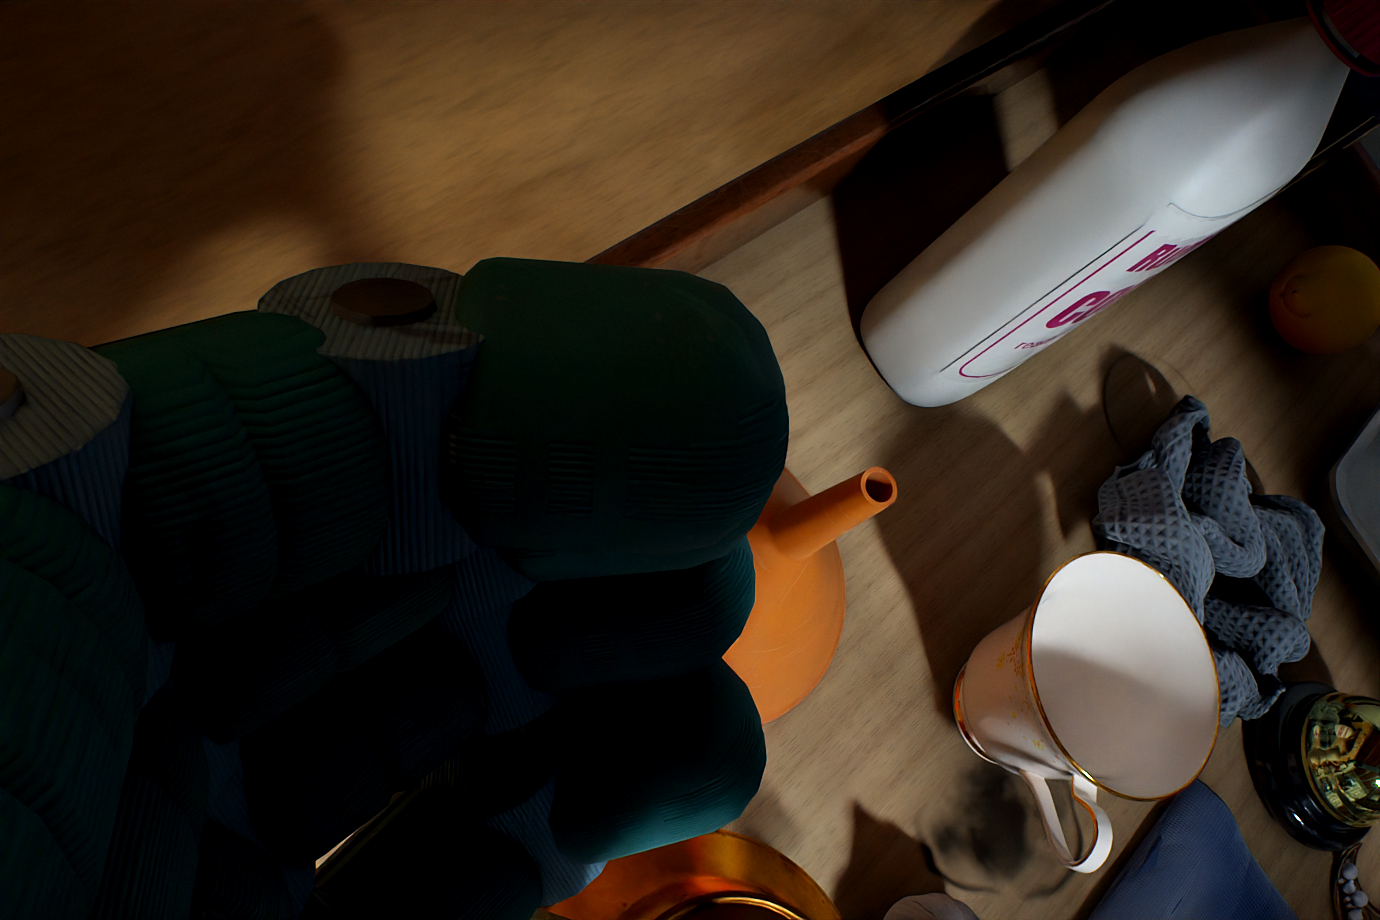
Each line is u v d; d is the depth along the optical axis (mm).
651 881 303
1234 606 525
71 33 123
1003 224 414
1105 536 485
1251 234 663
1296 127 360
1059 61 632
